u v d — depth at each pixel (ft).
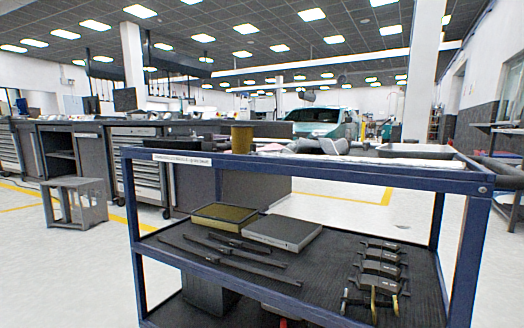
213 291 3.384
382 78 54.954
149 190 8.767
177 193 8.077
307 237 3.088
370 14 22.924
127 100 11.665
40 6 22.323
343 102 70.771
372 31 27.080
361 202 10.524
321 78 55.123
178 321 3.321
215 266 2.625
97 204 8.055
